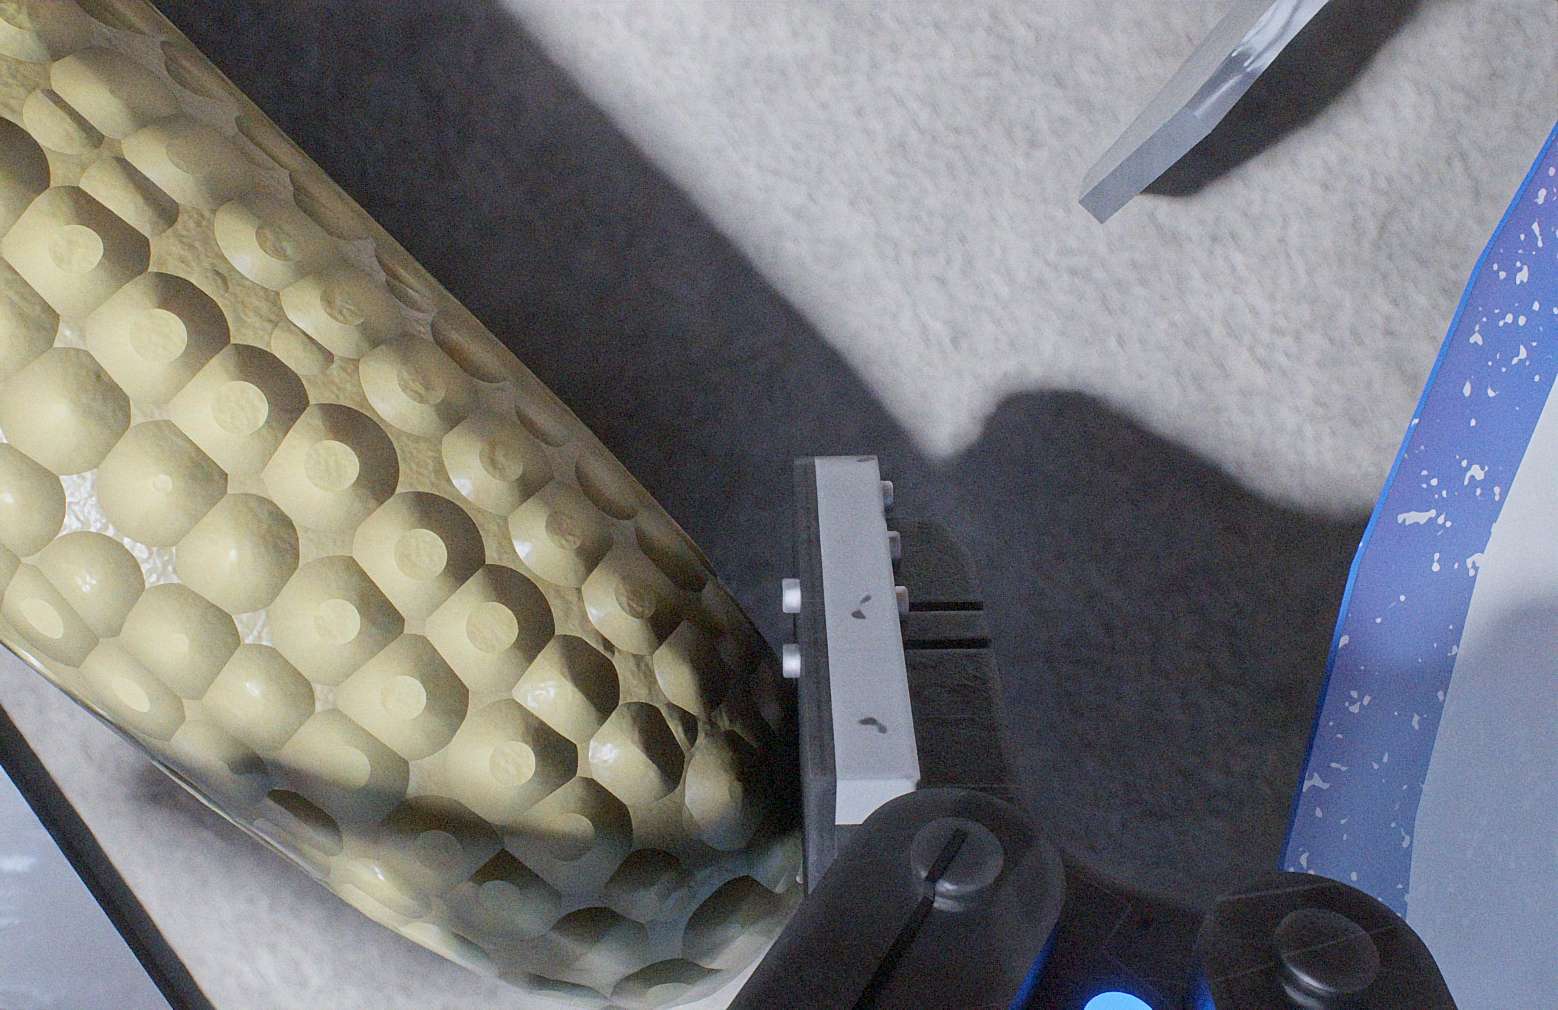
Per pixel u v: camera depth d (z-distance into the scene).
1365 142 0.139
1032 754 0.140
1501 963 0.121
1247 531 0.140
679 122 0.135
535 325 0.135
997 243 0.137
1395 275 0.139
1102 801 0.141
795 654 0.103
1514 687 0.119
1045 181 0.137
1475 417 0.114
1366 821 0.115
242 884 0.136
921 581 0.102
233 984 0.137
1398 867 0.117
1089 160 0.137
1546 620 0.119
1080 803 0.140
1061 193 0.137
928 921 0.072
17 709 0.134
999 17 0.136
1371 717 0.114
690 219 0.135
